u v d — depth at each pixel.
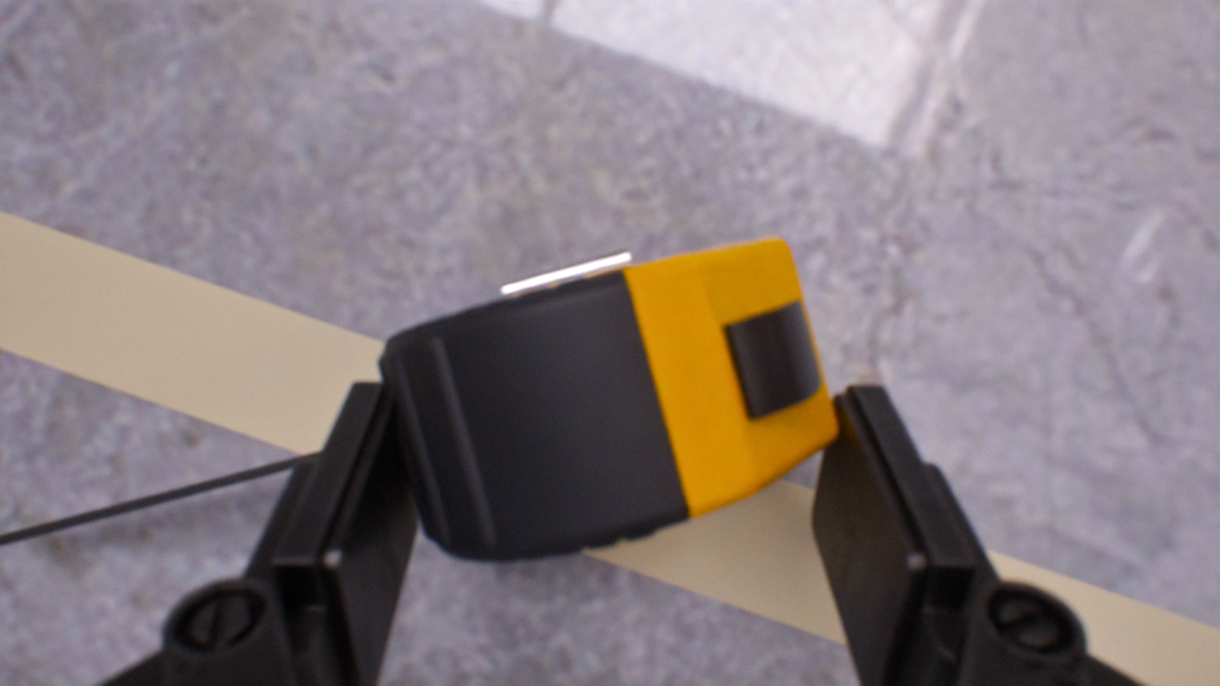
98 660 0.181
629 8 0.168
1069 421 0.166
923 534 0.100
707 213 0.169
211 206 0.175
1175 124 0.162
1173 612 0.166
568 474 0.104
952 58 0.165
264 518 0.177
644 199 0.169
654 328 0.104
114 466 0.179
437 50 0.171
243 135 0.174
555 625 0.174
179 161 0.175
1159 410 0.165
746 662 0.172
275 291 0.175
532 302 0.104
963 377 0.167
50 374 0.179
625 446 0.103
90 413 0.179
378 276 0.174
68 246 0.177
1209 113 0.162
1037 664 0.087
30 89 0.176
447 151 0.172
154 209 0.176
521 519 0.107
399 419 0.126
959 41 0.164
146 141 0.175
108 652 0.181
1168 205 0.163
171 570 0.179
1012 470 0.167
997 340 0.166
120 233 0.177
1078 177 0.164
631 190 0.170
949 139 0.165
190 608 0.093
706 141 0.168
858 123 0.166
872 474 0.112
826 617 0.171
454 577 0.175
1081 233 0.164
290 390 0.176
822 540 0.136
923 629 0.100
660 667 0.173
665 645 0.173
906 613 0.102
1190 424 0.165
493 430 0.107
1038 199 0.165
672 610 0.173
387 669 0.177
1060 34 0.163
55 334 0.178
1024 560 0.168
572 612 0.174
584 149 0.170
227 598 0.096
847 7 0.165
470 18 0.170
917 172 0.166
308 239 0.174
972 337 0.167
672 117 0.168
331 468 0.109
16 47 0.176
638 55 0.168
